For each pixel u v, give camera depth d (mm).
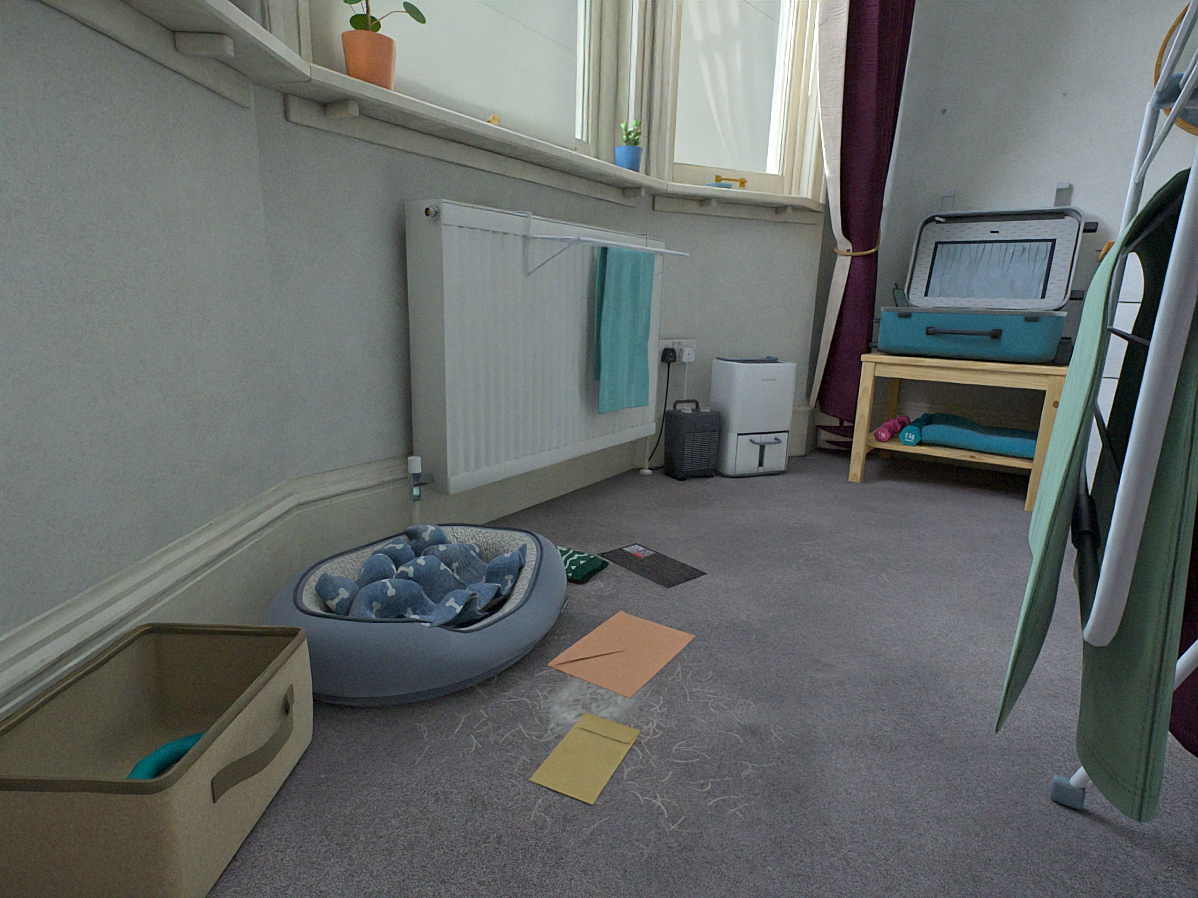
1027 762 886
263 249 1163
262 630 837
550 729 914
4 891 602
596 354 1762
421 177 1422
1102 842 760
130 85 843
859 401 2184
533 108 1705
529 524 1722
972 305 2297
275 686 760
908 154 2460
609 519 1781
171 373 933
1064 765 883
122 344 840
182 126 942
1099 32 2123
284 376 1235
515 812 768
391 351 1424
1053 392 1892
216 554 1013
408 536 1247
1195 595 836
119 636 823
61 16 741
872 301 2365
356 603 1008
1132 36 2084
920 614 1293
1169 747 930
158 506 916
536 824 752
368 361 1380
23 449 707
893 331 2100
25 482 710
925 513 1924
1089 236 2215
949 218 2385
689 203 2192
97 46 791
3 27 674
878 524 1814
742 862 711
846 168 2122
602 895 667
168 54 885
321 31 1223
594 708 961
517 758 856
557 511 1833
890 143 2349
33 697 706
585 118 1968
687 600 1317
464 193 1527
